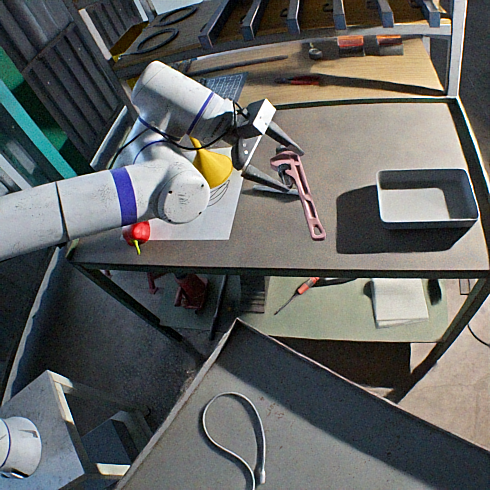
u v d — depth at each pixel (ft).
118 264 3.168
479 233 2.319
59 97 7.395
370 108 3.347
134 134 2.131
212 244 2.965
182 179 1.808
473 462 1.560
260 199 3.082
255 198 3.105
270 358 2.313
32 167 6.926
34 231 1.522
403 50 4.025
